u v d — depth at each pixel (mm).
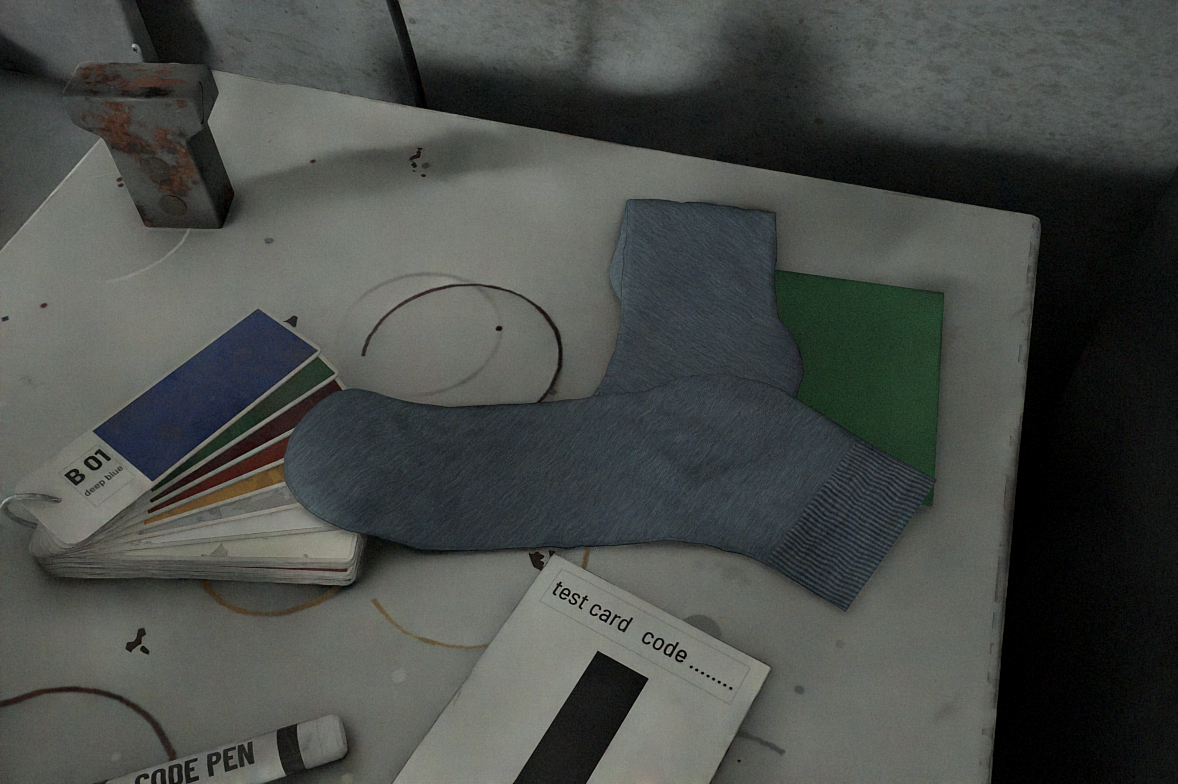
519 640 463
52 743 446
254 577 483
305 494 489
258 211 633
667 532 491
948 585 477
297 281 598
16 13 800
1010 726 752
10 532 506
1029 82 641
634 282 578
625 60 710
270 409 516
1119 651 555
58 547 475
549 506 502
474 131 671
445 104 784
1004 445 520
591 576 480
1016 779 705
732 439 514
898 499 496
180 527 483
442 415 536
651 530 492
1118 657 554
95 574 487
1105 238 707
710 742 434
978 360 552
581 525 496
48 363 567
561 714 443
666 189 635
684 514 495
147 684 459
